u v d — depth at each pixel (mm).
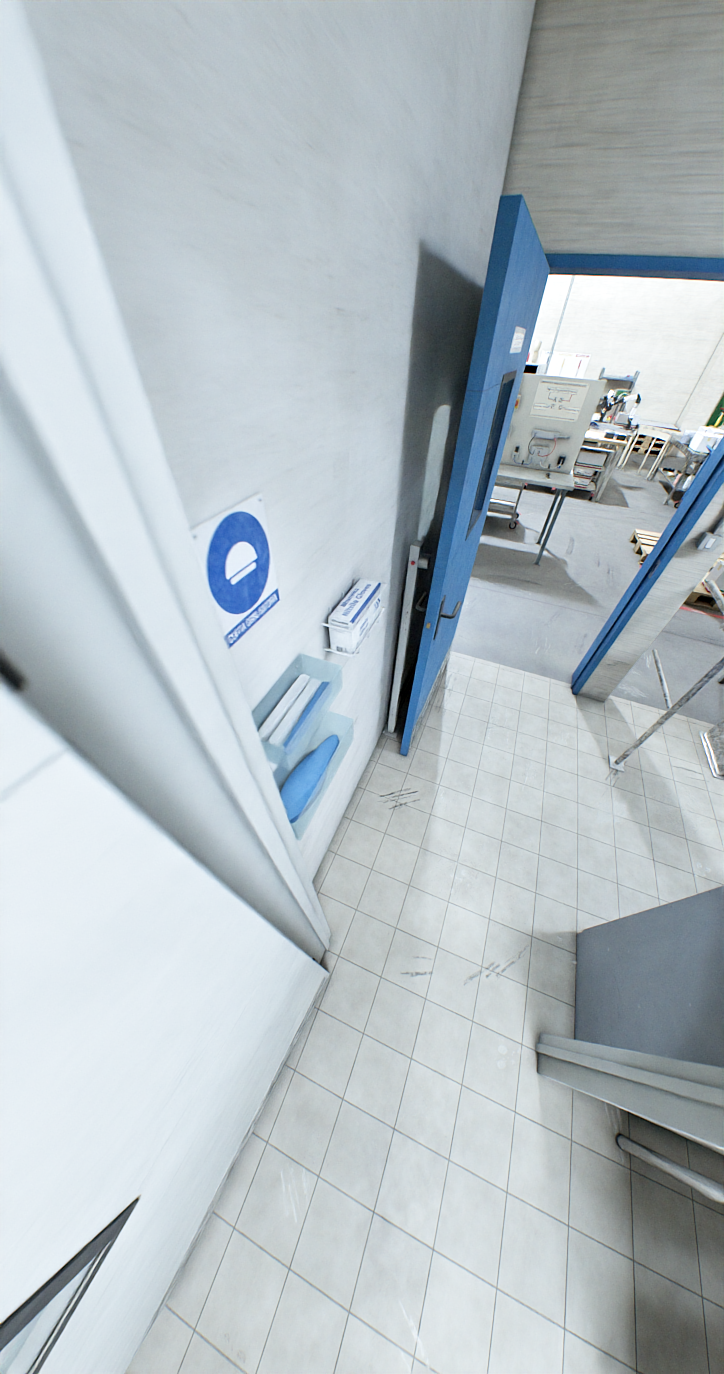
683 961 950
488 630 3062
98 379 134
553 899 1632
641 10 848
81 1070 179
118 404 144
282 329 443
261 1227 982
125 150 239
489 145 913
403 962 1460
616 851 1787
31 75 90
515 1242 968
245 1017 454
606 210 1108
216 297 345
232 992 365
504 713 2420
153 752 227
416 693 1729
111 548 150
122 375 141
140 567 166
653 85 919
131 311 280
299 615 745
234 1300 891
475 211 973
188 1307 880
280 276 411
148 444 161
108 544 148
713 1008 819
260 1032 585
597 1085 927
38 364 107
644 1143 1103
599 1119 1144
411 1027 1316
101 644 171
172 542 192
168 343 318
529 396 3258
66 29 191
